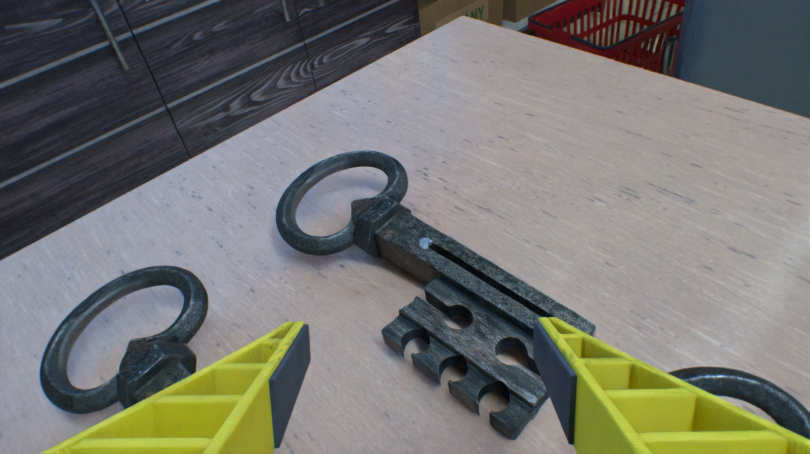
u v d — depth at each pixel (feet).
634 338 0.557
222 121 4.260
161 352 0.525
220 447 0.238
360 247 0.650
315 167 0.739
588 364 0.322
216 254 0.721
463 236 0.691
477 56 1.030
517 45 1.042
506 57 1.013
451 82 0.971
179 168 0.878
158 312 0.660
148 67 3.736
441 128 0.871
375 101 0.955
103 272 0.722
